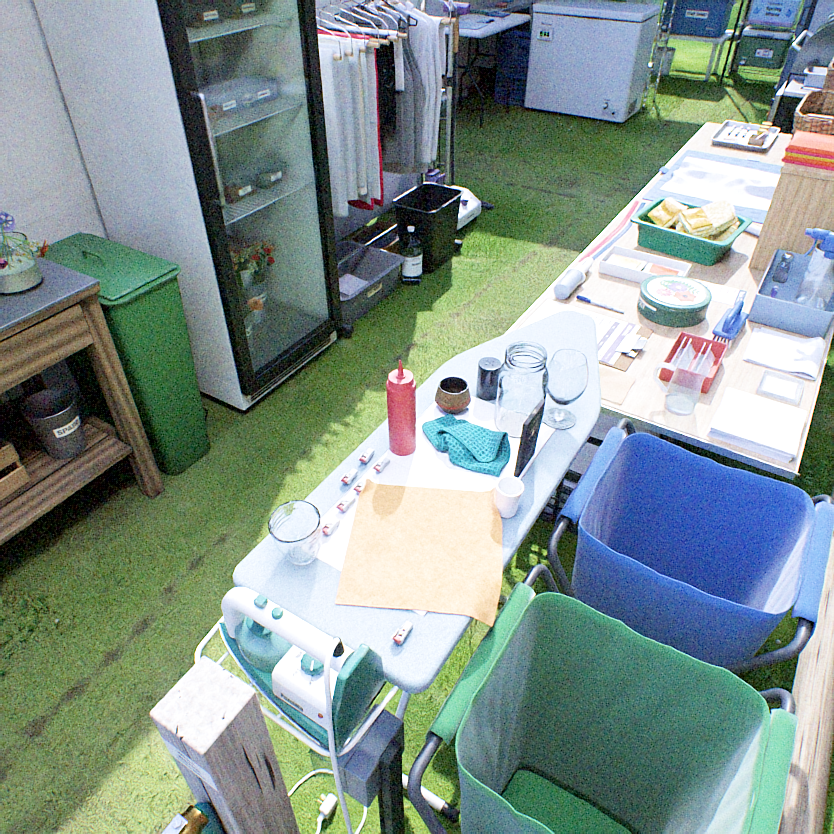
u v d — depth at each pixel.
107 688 1.826
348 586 1.032
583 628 1.132
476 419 1.343
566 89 5.777
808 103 2.262
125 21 1.860
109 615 2.003
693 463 1.404
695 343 1.723
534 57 5.774
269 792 0.938
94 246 2.190
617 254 2.148
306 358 2.918
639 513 1.547
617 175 4.830
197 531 2.255
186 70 1.870
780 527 1.360
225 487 2.415
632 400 1.584
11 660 1.882
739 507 1.398
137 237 2.407
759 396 1.595
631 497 1.535
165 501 2.362
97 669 1.869
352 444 2.593
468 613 0.996
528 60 6.408
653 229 2.148
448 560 1.068
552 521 2.263
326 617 0.993
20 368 1.745
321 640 0.818
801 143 1.904
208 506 2.343
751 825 0.846
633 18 5.210
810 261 1.926
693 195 2.551
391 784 1.123
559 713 1.303
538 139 5.466
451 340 3.158
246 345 2.487
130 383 2.177
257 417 2.720
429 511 1.149
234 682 0.808
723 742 1.071
